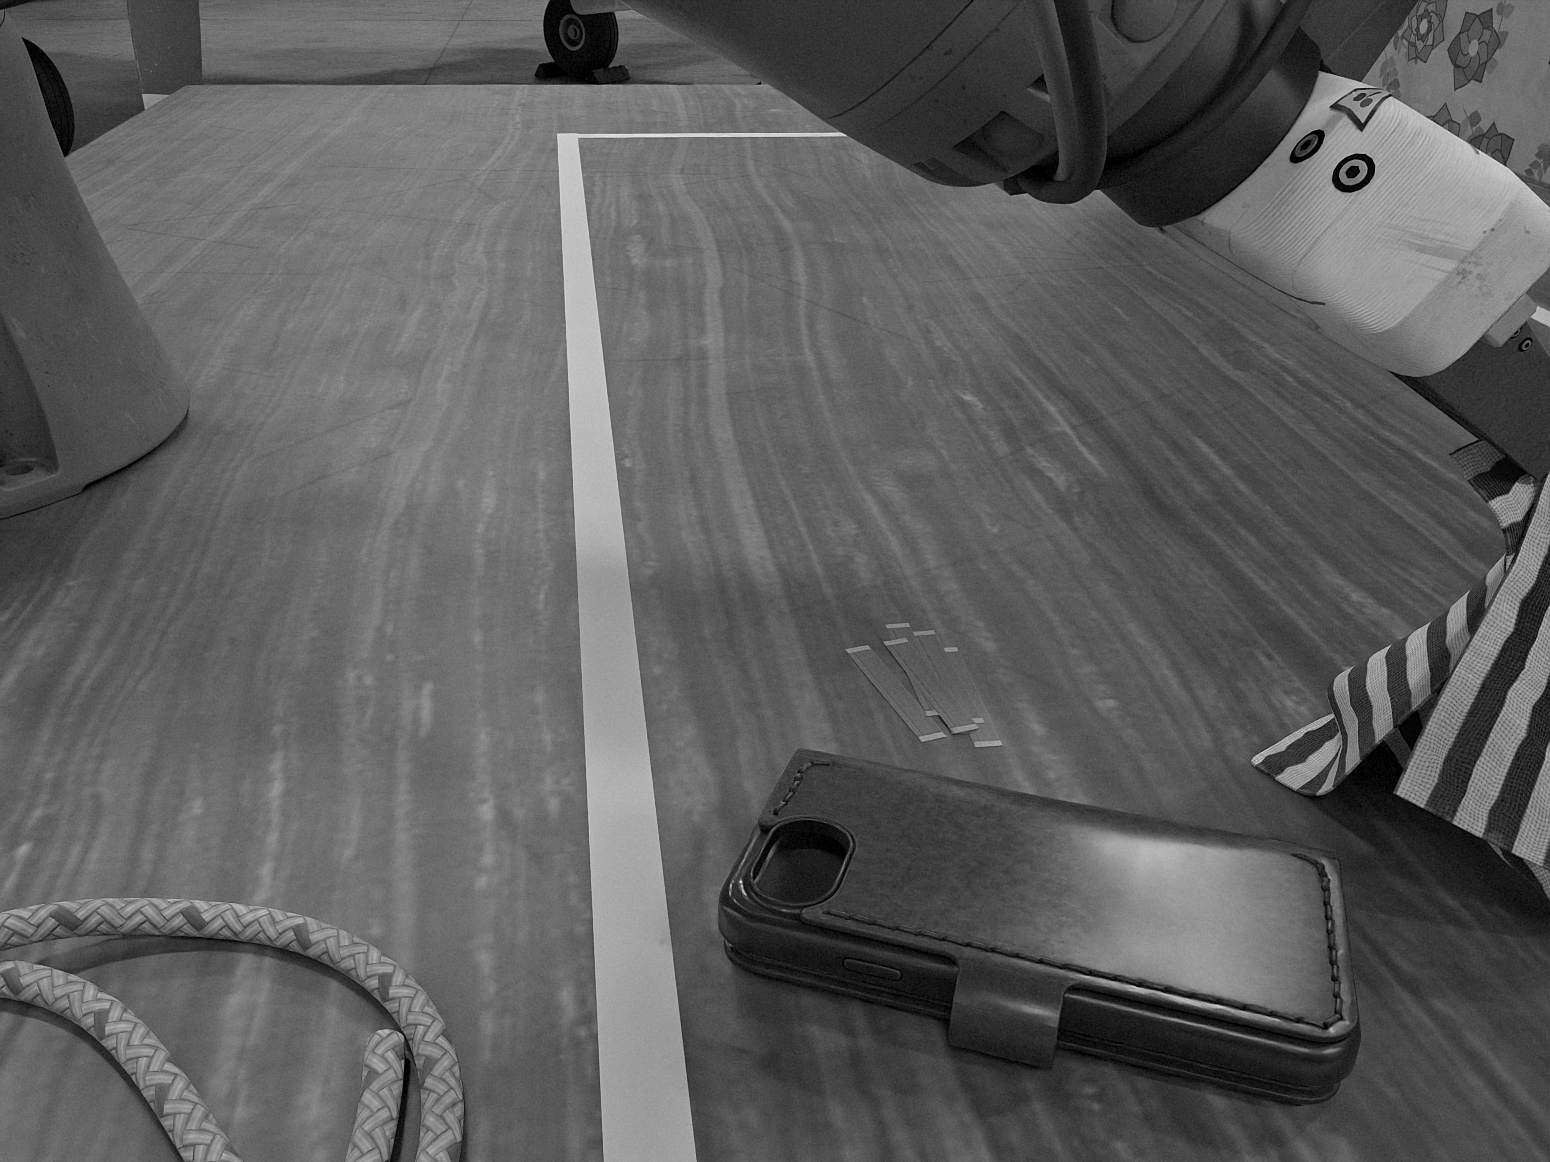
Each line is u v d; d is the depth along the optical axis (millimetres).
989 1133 296
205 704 438
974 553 543
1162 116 270
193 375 710
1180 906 328
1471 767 335
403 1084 305
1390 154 252
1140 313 836
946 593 513
